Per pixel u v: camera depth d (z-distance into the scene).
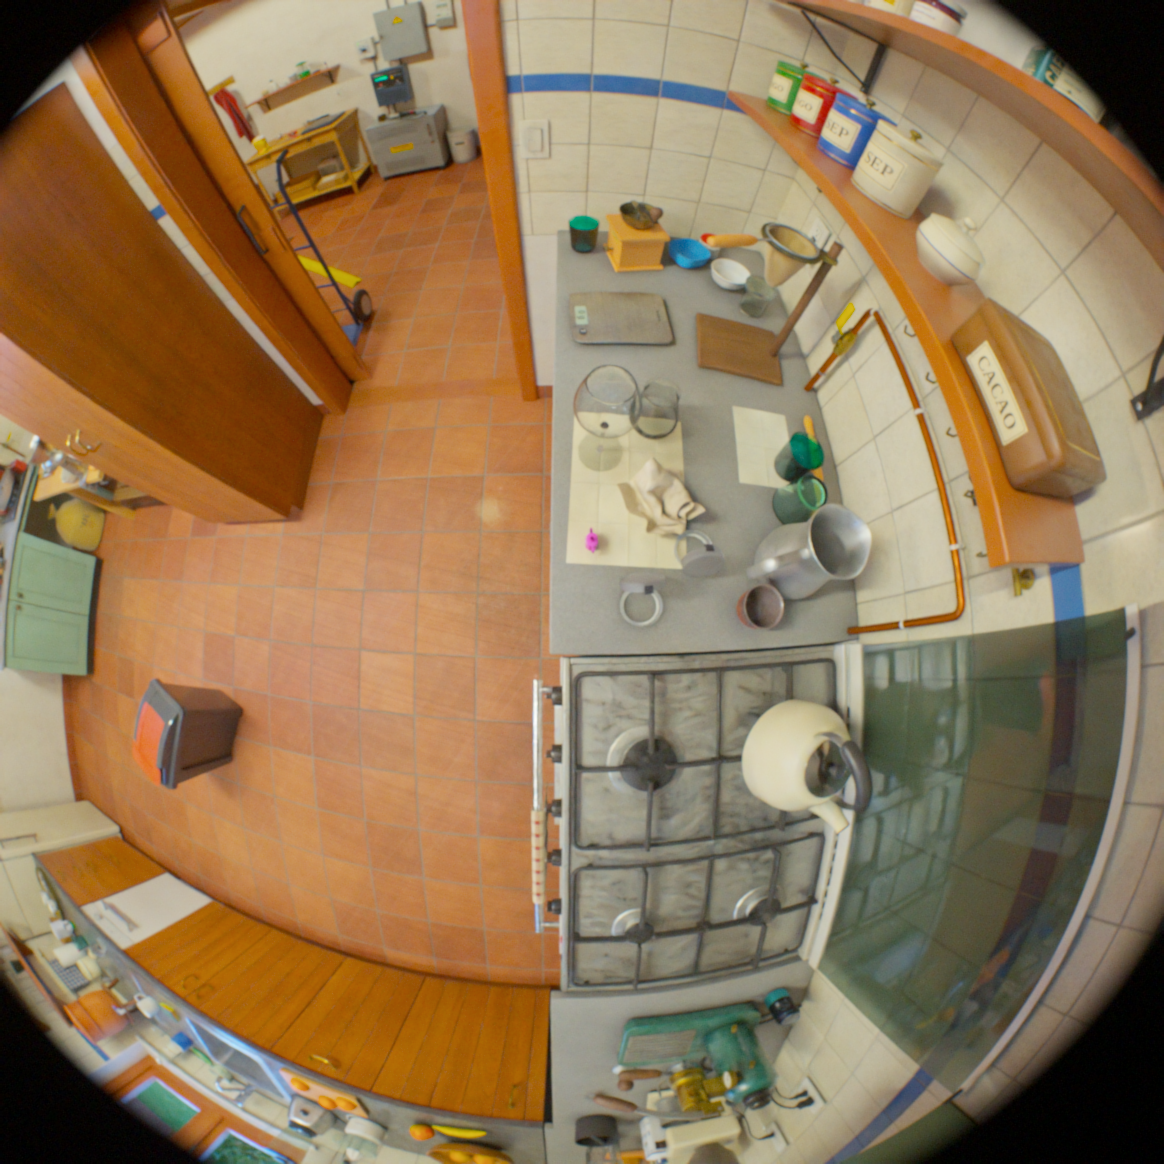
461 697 1.508
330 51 1.028
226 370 1.055
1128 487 0.122
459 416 1.778
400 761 1.446
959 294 0.264
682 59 0.377
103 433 0.656
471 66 0.403
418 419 1.778
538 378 1.646
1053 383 0.156
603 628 0.679
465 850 1.363
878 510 0.628
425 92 1.735
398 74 1.439
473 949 1.237
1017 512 0.201
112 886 0.689
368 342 1.901
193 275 0.750
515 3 0.250
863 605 0.674
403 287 2.000
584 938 0.541
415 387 1.818
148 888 0.881
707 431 0.762
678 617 0.683
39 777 0.838
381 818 1.385
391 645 1.552
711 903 0.581
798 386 0.794
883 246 0.271
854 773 0.405
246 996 0.590
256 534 1.662
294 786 1.401
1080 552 0.193
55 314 0.295
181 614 1.567
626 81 0.457
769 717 0.600
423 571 1.619
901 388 0.521
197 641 1.538
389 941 1.227
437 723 1.484
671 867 0.604
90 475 0.893
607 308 0.814
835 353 0.648
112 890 0.663
